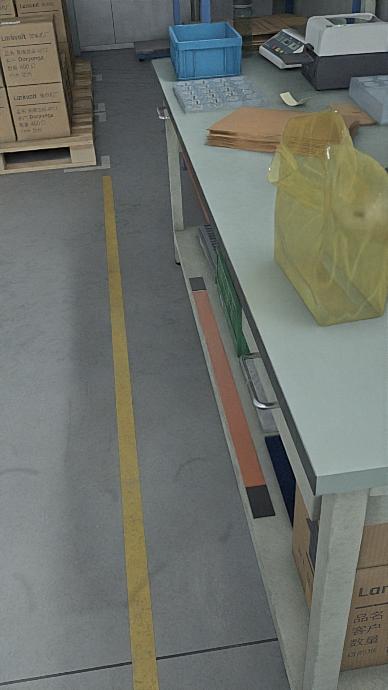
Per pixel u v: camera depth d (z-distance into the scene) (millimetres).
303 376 775
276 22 2849
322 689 957
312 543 1121
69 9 5963
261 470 1506
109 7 6225
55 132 3689
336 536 741
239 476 1496
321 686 951
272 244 1062
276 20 2890
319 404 732
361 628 1038
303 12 3050
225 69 1966
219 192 1253
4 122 3617
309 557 1159
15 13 4377
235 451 1561
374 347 815
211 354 1889
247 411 1678
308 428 701
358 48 1745
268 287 950
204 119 1651
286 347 825
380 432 690
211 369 1832
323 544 776
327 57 1753
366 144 1433
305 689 1004
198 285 2216
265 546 1334
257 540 1347
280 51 2054
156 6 6276
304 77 1948
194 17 5931
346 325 859
